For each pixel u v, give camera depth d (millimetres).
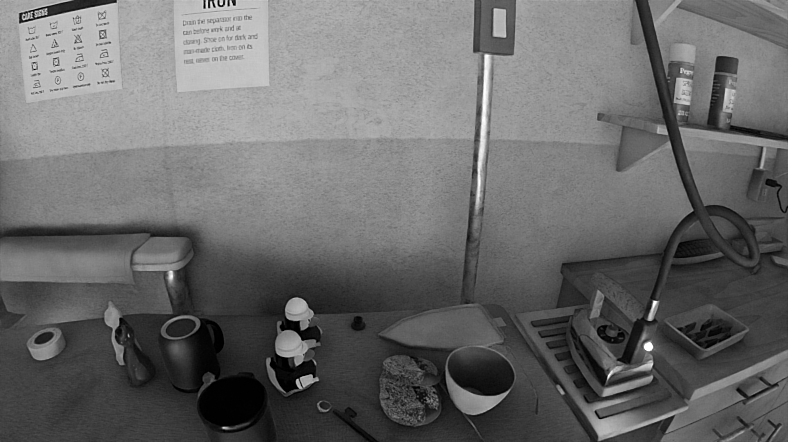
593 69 822
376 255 909
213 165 784
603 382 513
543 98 832
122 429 407
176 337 479
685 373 545
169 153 760
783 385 650
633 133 838
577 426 453
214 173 791
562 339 663
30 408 394
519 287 1000
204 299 889
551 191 915
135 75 691
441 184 870
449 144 841
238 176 801
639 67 833
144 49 676
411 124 815
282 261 882
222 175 795
